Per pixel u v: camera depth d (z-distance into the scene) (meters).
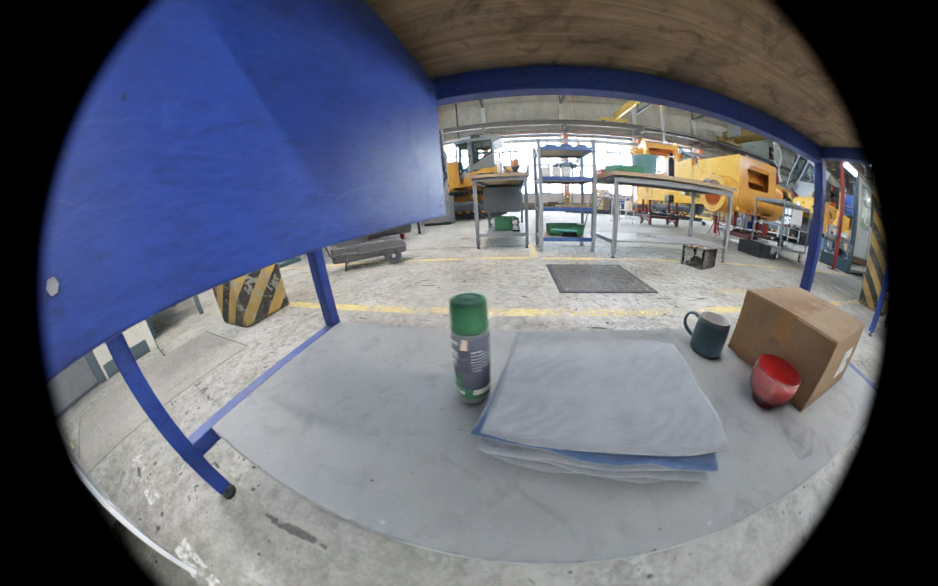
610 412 0.259
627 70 0.316
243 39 0.058
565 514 0.199
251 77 0.077
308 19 0.094
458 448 0.317
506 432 0.260
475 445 0.320
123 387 0.424
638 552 0.125
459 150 9.109
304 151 0.136
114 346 0.126
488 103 15.005
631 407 0.257
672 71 0.262
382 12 0.191
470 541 0.184
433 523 0.207
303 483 0.240
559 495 0.225
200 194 0.071
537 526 0.192
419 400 0.420
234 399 0.381
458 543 0.182
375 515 0.213
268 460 0.263
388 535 0.189
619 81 0.332
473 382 0.386
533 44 0.290
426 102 0.358
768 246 1.722
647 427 0.220
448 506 0.229
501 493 0.241
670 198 4.242
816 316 0.161
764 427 0.175
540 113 14.529
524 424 0.268
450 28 0.250
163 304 0.056
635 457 0.201
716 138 10.997
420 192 0.358
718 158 2.473
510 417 0.283
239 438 0.288
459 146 8.952
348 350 0.595
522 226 3.351
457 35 0.270
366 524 0.199
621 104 12.681
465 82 0.407
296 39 0.094
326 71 0.134
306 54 0.109
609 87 0.344
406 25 0.230
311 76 0.121
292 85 0.108
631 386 0.293
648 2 0.121
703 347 0.390
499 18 0.226
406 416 0.383
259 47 0.071
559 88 0.374
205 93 0.055
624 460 0.203
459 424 0.362
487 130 15.856
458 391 0.416
